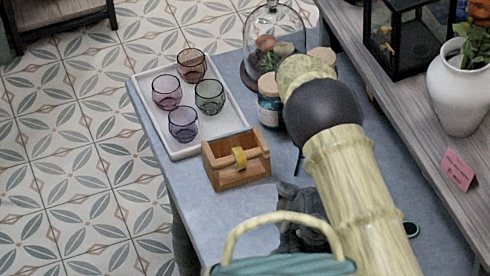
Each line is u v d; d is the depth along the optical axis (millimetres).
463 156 2301
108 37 3951
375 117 2607
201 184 2501
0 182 3535
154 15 4014
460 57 2317
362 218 1620
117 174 3532
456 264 2325
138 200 3459
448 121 2289
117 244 3352
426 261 2334
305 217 1267
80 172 3545
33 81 3825
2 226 3418
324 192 1672
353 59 2514
